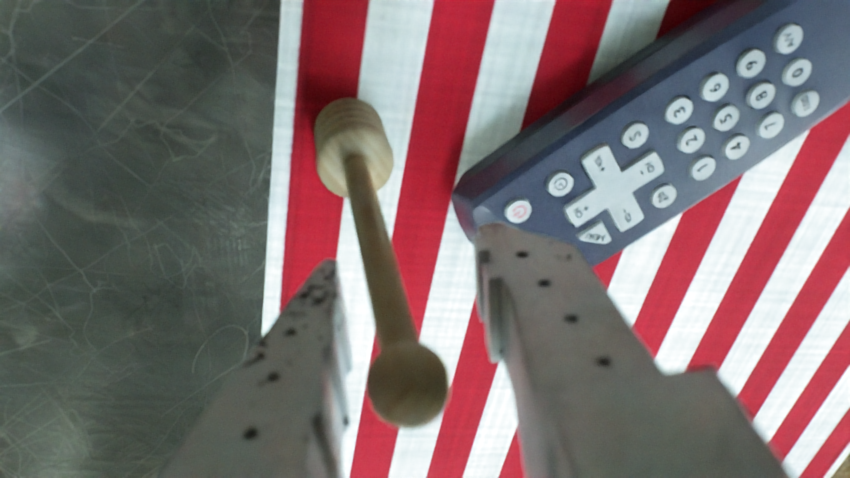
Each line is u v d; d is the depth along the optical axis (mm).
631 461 51
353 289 203
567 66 175
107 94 160
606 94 165
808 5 156
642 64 165
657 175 173
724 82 162
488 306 99
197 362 211
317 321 91
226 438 71
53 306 190
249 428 72
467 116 178
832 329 257
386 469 254
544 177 169
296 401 76
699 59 158
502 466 266
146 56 157
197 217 182
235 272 195
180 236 185
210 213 183
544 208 174
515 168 168
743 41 158
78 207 174
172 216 181
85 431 218
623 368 73
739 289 235
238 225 186
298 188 181
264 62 162
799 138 203
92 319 195
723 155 178
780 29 158
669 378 58
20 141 162
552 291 90
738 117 168
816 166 210
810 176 212
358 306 207
